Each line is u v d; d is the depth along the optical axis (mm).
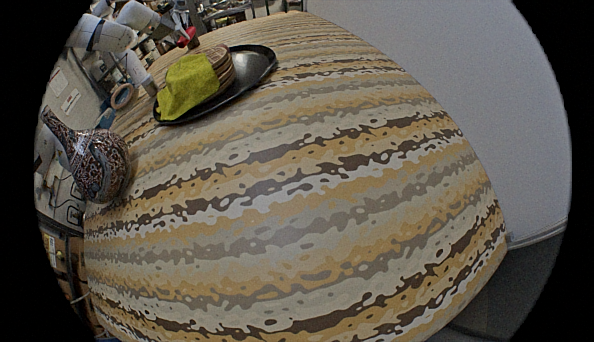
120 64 810
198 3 2518
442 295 134
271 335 134
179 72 267
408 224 193
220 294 160
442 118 285
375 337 123
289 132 272
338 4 488
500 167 173
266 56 415
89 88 494
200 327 129
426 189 214
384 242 186
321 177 232
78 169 101
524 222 99
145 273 159
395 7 264
